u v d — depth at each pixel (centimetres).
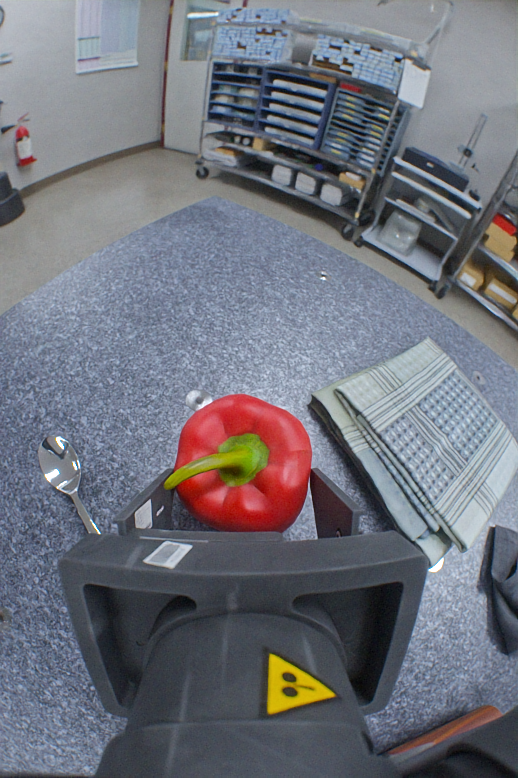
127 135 259.6
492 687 13.1
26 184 205.9
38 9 75.3
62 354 25.1
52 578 15.7
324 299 33.9
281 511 14.7
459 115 137.0
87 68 161.2
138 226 190.5
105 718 11.0
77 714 10.7
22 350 24.7
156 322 28.5
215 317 29.9
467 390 27.3
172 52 198.6
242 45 136.1
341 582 6.7
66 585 6.5
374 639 7.7
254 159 235.6
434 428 24.6
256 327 29.9
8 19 65.3
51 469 19.4
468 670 14.4
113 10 121.5
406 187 188.1
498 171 148.6
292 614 6.6
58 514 18.2
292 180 212.5
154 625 7.3
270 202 235.3
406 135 174.1
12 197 175.6
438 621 17.0
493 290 177.9
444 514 19.3
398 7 90.3
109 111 219.1
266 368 27.4
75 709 10.9
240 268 34.8
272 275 34.9
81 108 192.9
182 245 36.0
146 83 222.2
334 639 6.6
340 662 5.8
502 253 150.6
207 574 6.6
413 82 107.0
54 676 11.9
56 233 179.3
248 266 35.2
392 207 226.5
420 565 6.8
